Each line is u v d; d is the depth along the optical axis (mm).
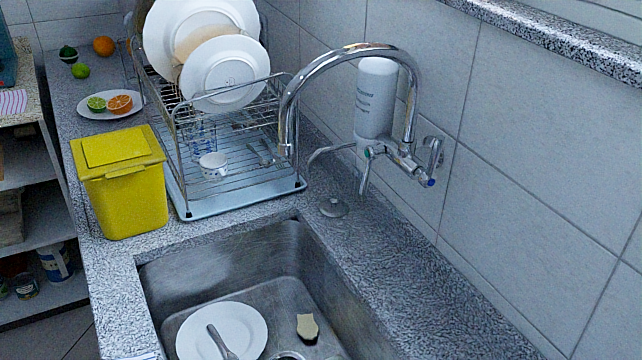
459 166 842
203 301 1175
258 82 1085
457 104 808
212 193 1193
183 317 1147
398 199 1045
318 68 684
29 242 1774
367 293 957
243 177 1247
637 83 524
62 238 1803
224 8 1083
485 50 725
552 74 635
